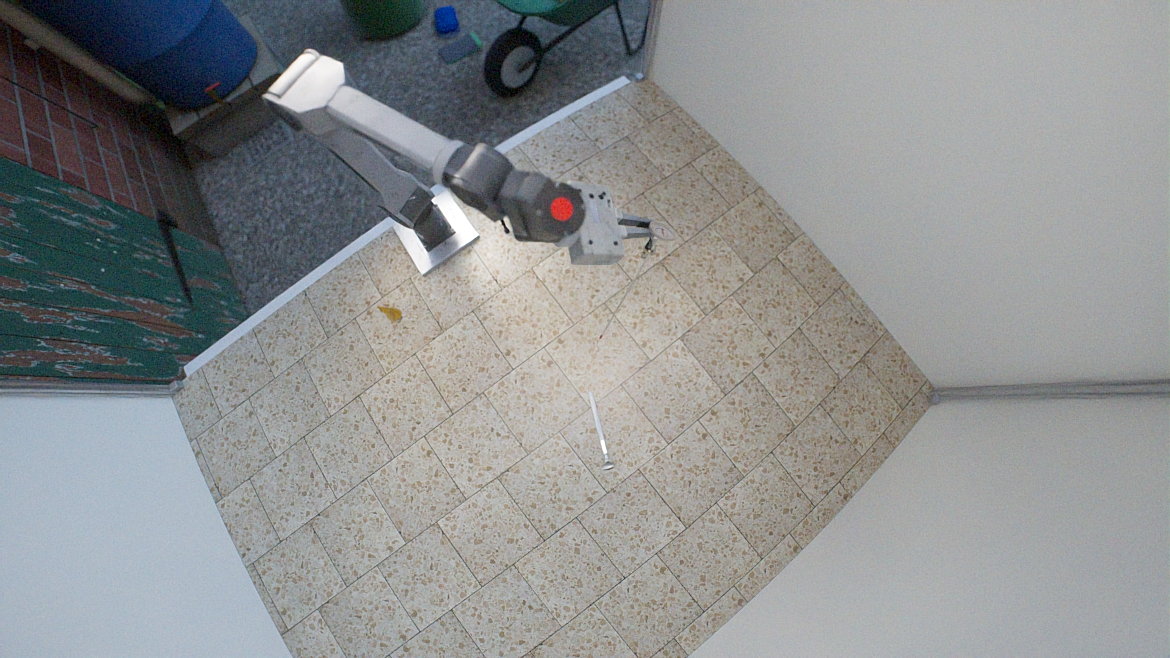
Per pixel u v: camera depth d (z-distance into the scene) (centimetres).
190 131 144.3
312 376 70.8
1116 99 30.1
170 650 43.2
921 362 74.6
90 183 102.7
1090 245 38.4
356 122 36.8
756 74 66.6
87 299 82.9
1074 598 30.2
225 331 124.9
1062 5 29.5
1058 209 39.4
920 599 41.6
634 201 83.8
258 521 62.7
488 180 38.1
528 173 36.9
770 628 54.2
